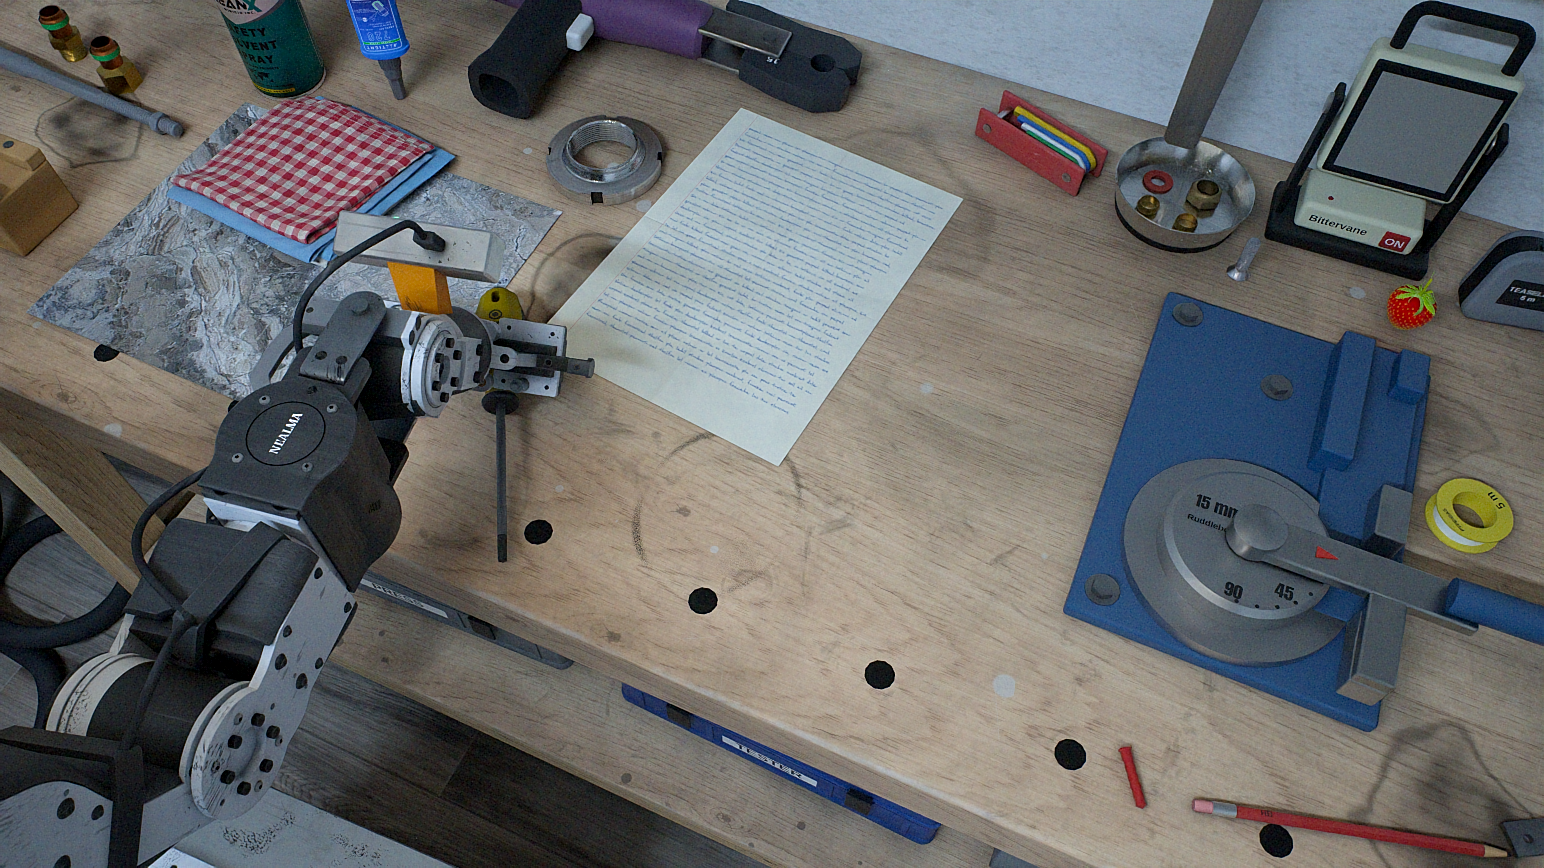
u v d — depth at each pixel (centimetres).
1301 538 68.8
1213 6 80.0
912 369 82.1
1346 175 83.3
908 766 66.2
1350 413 75.7
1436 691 69.1
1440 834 64.4
